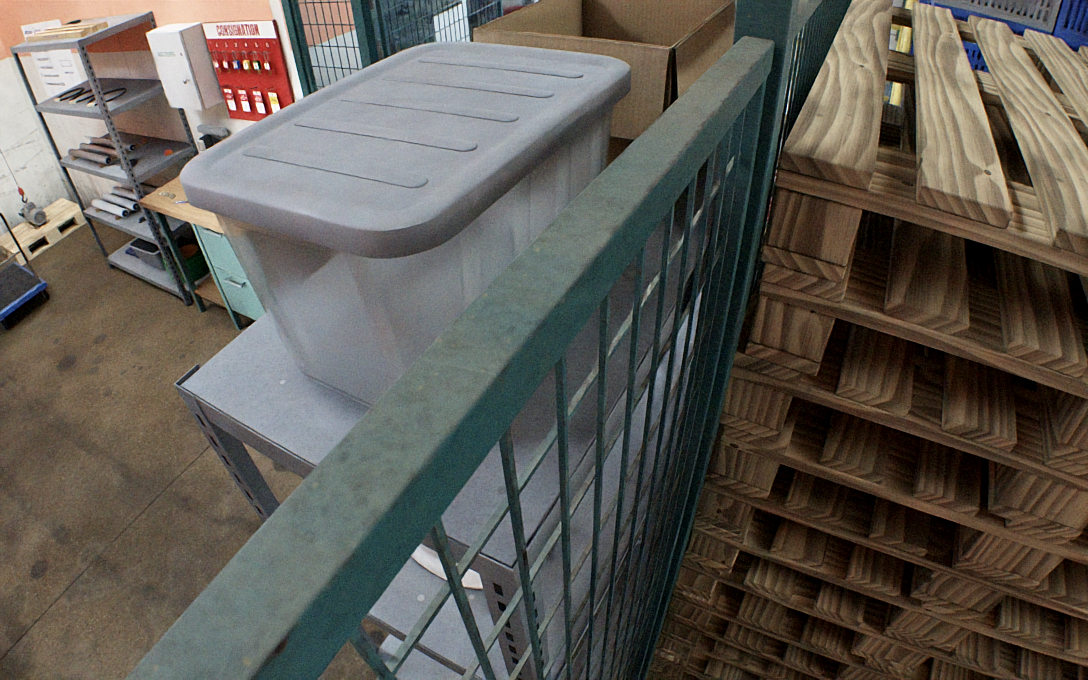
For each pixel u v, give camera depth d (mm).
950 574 861
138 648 2115
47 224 4689
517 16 865
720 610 1266
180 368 3377
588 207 279
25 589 2272
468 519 506
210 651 132
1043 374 586
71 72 3773
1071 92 847
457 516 508
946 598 901
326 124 528
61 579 2327
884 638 1053
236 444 744
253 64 2775
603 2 1024
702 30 774
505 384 208
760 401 833
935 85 797
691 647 1484
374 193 424
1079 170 596
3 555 2397
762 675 1410
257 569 150
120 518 2592
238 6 2600
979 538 779
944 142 636
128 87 3245
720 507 1045
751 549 1074
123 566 2399
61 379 3345
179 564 2420
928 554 875
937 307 634
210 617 139
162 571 2390
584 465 559
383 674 214
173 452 2900
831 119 678
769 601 1250
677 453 759
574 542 960
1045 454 656
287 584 147
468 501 519
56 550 2440
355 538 157
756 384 820
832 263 663
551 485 528
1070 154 630
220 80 2972
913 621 981
